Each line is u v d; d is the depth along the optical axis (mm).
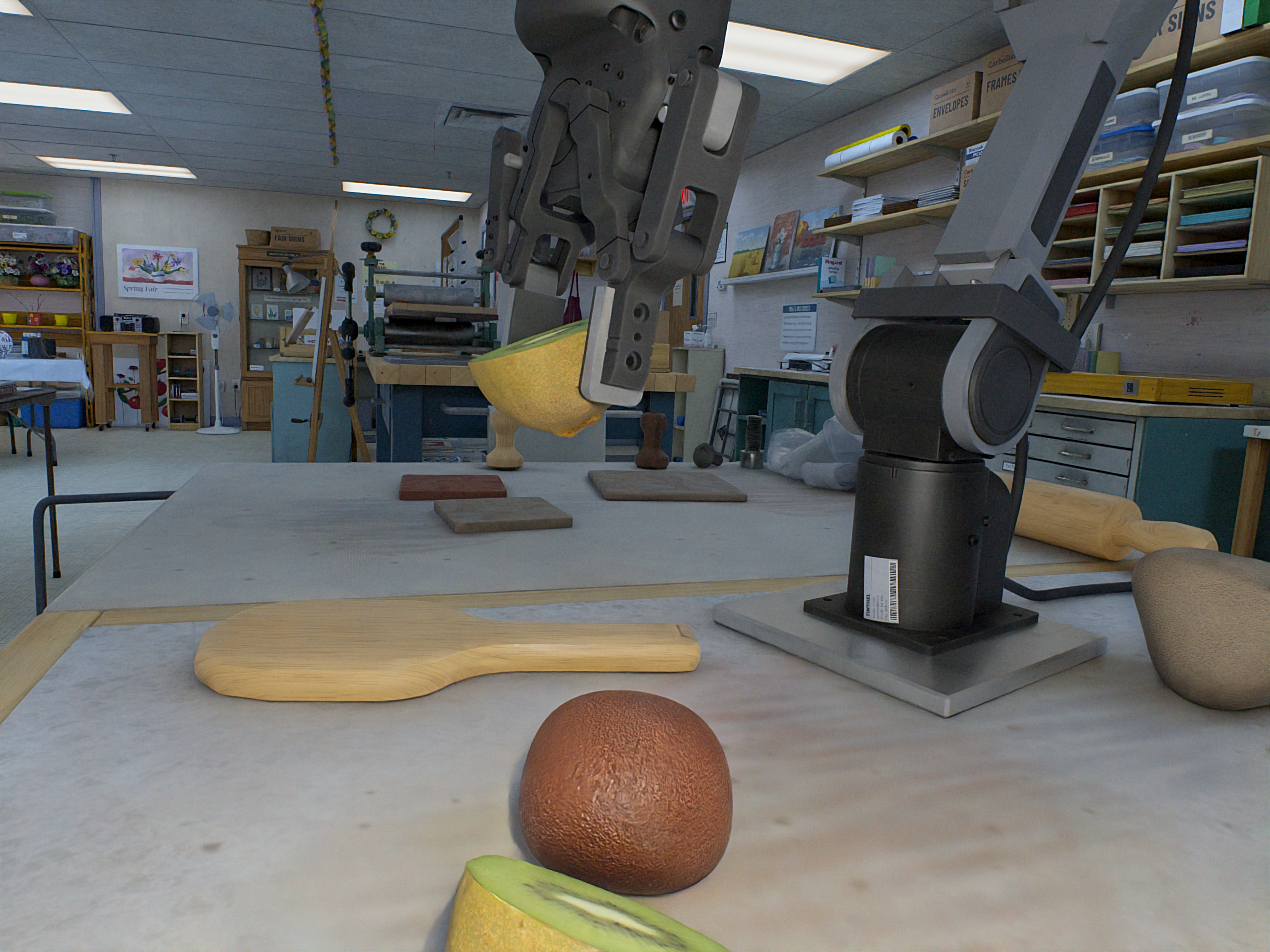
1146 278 2606
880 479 411
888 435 416
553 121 298
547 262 337
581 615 458
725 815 220
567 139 301
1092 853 251
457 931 151
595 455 2046
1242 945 211
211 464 903
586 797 206
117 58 4202
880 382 411
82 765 275
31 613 2762
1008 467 2701
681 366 6582
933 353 389
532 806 214
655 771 210
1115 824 268
